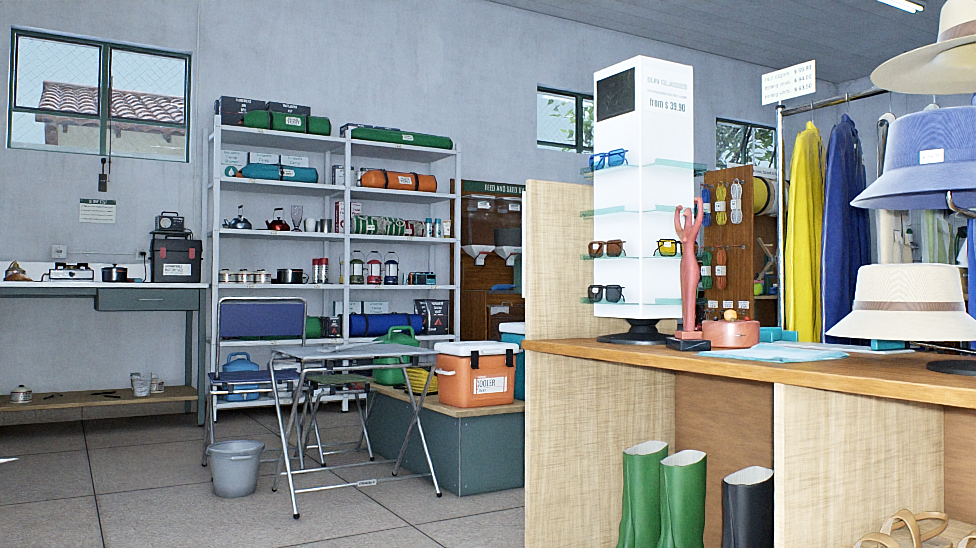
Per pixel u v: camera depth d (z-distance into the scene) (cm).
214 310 477.2
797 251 208.8
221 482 305.1
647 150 178.9
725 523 163.0
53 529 262.5
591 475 201.8
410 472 350.6
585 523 200.4
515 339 341.5
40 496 303.8
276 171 505.1
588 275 203.0
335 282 571.7
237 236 514.2
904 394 105.8
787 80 237.6
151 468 353.8
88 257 486.1
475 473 313.7
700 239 772.2
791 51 778.4
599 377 204.0
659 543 179.4
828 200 197.7
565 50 689.5
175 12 517.2
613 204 185.9
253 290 540.0
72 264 479.2
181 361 513.8
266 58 548.8
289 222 554.7
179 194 515.8
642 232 177.5
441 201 619.9
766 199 456.2
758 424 192.0
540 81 674.2
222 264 529.4
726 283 451.7
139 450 392.7
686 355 148.3
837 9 660.0
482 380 317.8
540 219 195.3
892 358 142.5
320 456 360.5
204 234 518.8
